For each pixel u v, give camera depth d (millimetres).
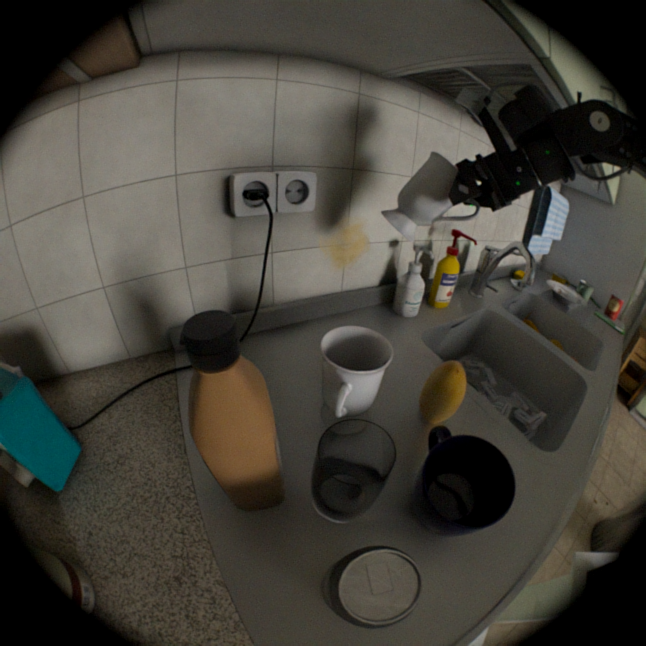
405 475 282
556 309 728
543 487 237
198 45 186
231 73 246
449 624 120
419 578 108
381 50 225
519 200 723
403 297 565
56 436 190
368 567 118
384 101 365
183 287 401
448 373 288
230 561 182
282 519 231
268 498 219
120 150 237
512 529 200
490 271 631
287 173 344
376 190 471
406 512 241
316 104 329
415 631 120
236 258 422
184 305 418
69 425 263
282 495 236
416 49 202
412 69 273
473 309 646
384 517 237
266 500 221
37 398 169
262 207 357
